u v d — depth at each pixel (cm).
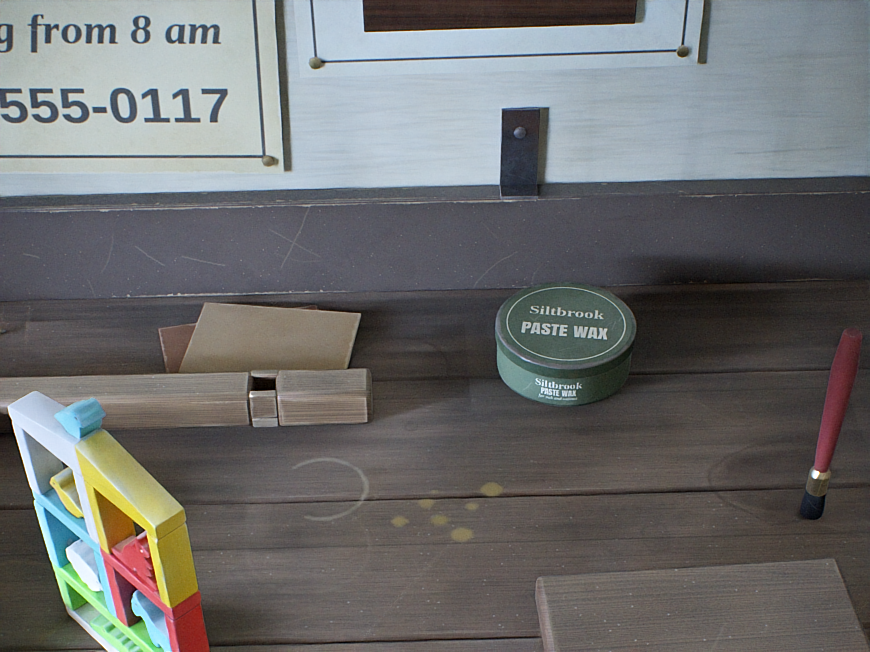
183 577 84.9
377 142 118.9
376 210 120.7
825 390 116.8
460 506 108.0
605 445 112.5
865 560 103.9
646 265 125.1
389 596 101.9
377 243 122.8
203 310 123.6
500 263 124.5
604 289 126.4
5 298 125.6
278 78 114.4
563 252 124.0
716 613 95.7
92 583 94.6
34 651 98.9
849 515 107.0
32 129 116.8
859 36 113.8
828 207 121.7
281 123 117.5
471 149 119.6
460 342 121.5
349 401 112.6
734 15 112.4
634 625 95.1
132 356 120.6
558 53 113.6
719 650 93.6
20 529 106.8
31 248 122.2
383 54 113.3
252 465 111.3
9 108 115.5
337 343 120.4
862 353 120.0
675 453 111.8
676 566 103.6
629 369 117.7
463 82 115.5
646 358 119.8
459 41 112.7
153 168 119.5
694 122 118.5
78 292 125.4
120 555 87.9
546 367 112.9
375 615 100.7
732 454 111.7
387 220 121.3
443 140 119.0
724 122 118.6
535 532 106.1
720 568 98.5
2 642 99.3
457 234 122.5
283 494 109.1
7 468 111.3
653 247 123.9
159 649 92.0
